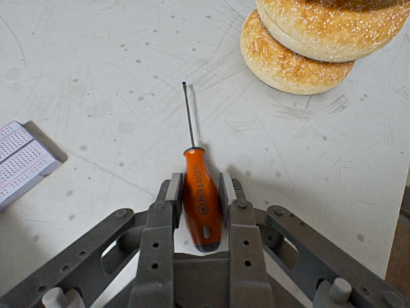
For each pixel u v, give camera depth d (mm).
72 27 210
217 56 211
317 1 122
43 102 174
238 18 237
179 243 140
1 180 138
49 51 196
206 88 194
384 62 228
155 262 66
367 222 156
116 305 59
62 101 176
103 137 166
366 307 61
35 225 137
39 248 132
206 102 187
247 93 195
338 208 159
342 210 158
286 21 134
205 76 199
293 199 159
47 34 204
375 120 195
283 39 145
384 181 171
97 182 152
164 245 72
